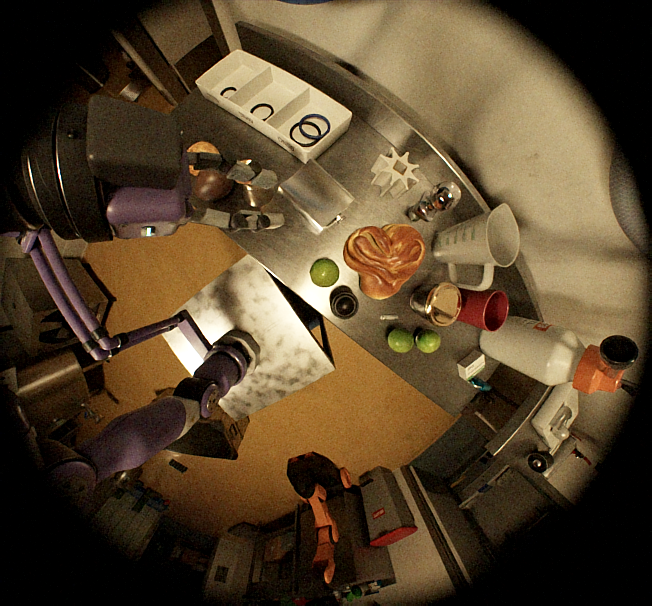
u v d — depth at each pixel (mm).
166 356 1078
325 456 1298
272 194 263
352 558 634
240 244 273
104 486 1096
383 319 295
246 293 438
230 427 905
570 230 153
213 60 658
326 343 641
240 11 151
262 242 275
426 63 137
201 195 221
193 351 447
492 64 90
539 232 206
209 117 234
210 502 1350
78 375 718
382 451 1343
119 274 969
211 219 98
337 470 1271
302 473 1075
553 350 168
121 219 50
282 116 229
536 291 293
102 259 937
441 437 1396
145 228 65
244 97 221
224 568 1122
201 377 285
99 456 68
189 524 1450
